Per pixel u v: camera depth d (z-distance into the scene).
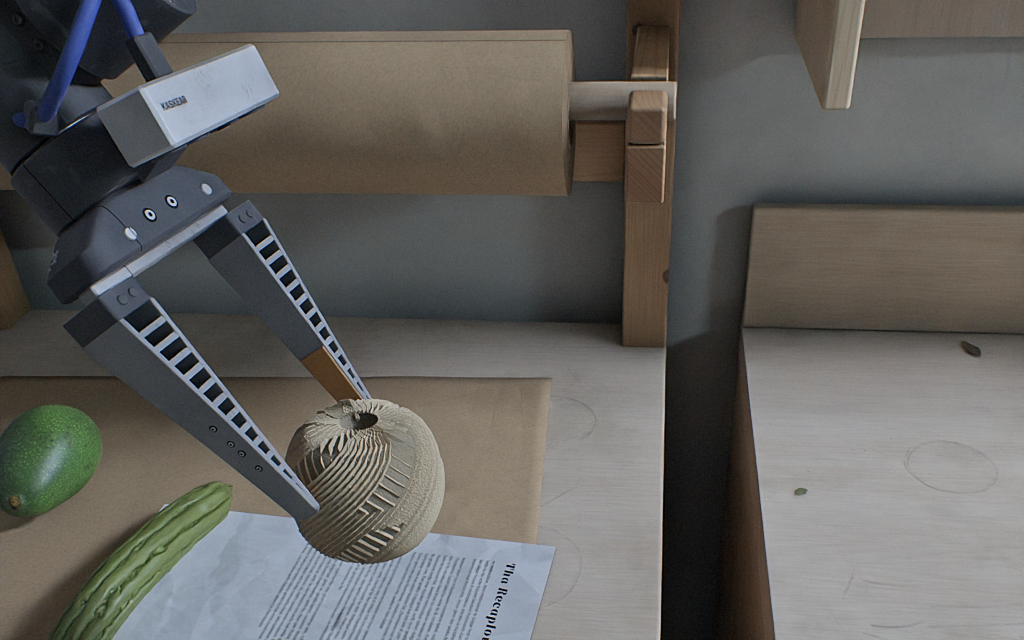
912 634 0.617
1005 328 0.905
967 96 0.817
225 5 0.841
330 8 0.832
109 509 0.745
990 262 0.870
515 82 0.607
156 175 0.440
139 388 0.429
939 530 0.695
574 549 0.692
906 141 0.843
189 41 0.644
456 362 0.902
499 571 0.675
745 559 0.818
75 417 0.739
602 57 0.831
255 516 0.731
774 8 0.795
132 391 0.880
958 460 0.759
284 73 0.624
